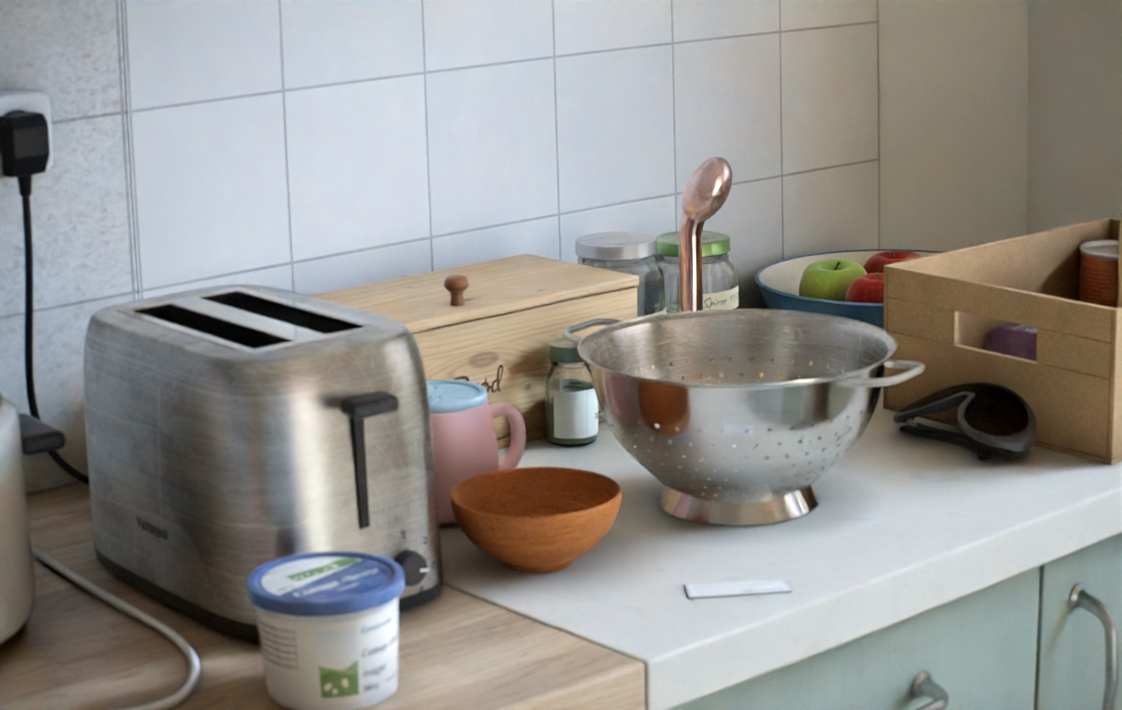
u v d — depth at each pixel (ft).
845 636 4.956
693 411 5.179
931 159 8.014
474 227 6.636
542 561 5.029
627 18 6.897
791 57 7.408
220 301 5.209
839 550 5.197
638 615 4.814
